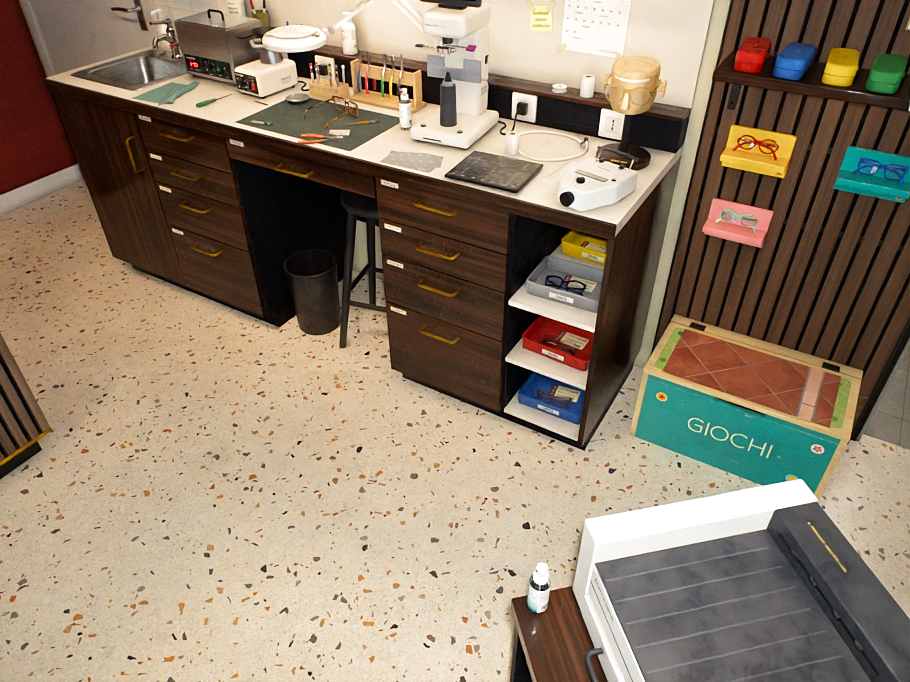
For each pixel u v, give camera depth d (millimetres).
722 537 1042
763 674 878
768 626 929
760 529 1052
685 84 1982
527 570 1949
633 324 2301
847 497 2144
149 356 2715
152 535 2051
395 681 1706
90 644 1787
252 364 2672
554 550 2000
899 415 2426
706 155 2041
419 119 2258
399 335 2370
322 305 2720
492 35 2206
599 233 1716
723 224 2095
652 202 1961
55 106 3731
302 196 2720
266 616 1845
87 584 1924
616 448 2313
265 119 2269
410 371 2447
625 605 955
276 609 1860
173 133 2413
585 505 2127
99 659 1755
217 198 2485
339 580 1928
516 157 2012
